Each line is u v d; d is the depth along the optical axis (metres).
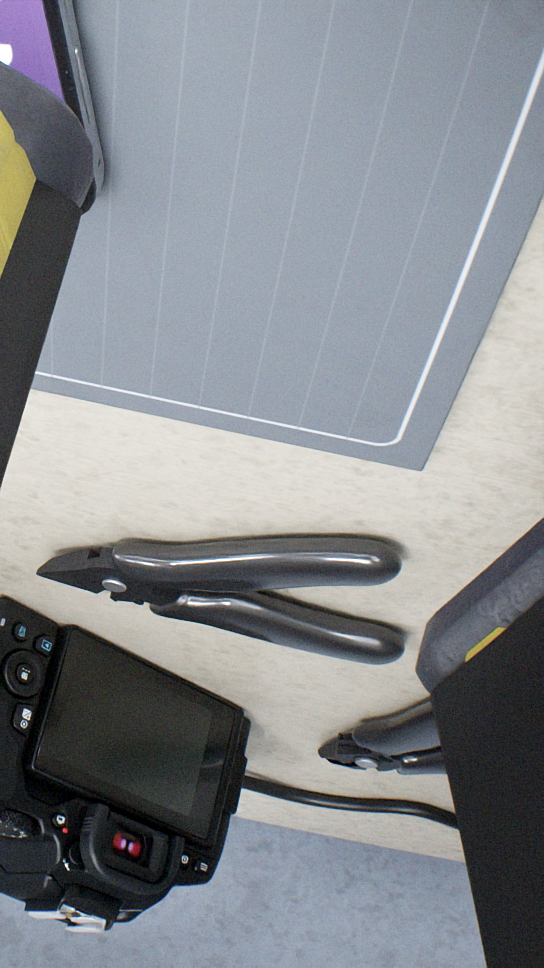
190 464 0.383
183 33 0.251
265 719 0.532
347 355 0.317
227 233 0.293
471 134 0.250
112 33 0.256
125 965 0.636
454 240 0.275
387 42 0.239
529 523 0.361
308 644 0.433
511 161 0.253
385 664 0.460
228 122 0.266
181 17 0.248
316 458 0.363
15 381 0.053
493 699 0.077
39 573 0.447
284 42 0.246
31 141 0.063
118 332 0.335
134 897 0.478
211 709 0.517
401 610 0.423
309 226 0.284
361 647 0.428
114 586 0.438
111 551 0.433
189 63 0.256
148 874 0.472
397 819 0.599
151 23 0.251
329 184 0.272
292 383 0.332
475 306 0.290
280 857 0.661
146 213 0.295
